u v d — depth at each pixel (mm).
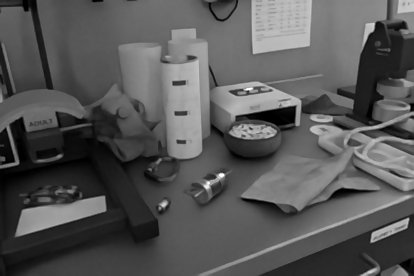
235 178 683
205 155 778
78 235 491
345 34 1241
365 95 887
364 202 599
